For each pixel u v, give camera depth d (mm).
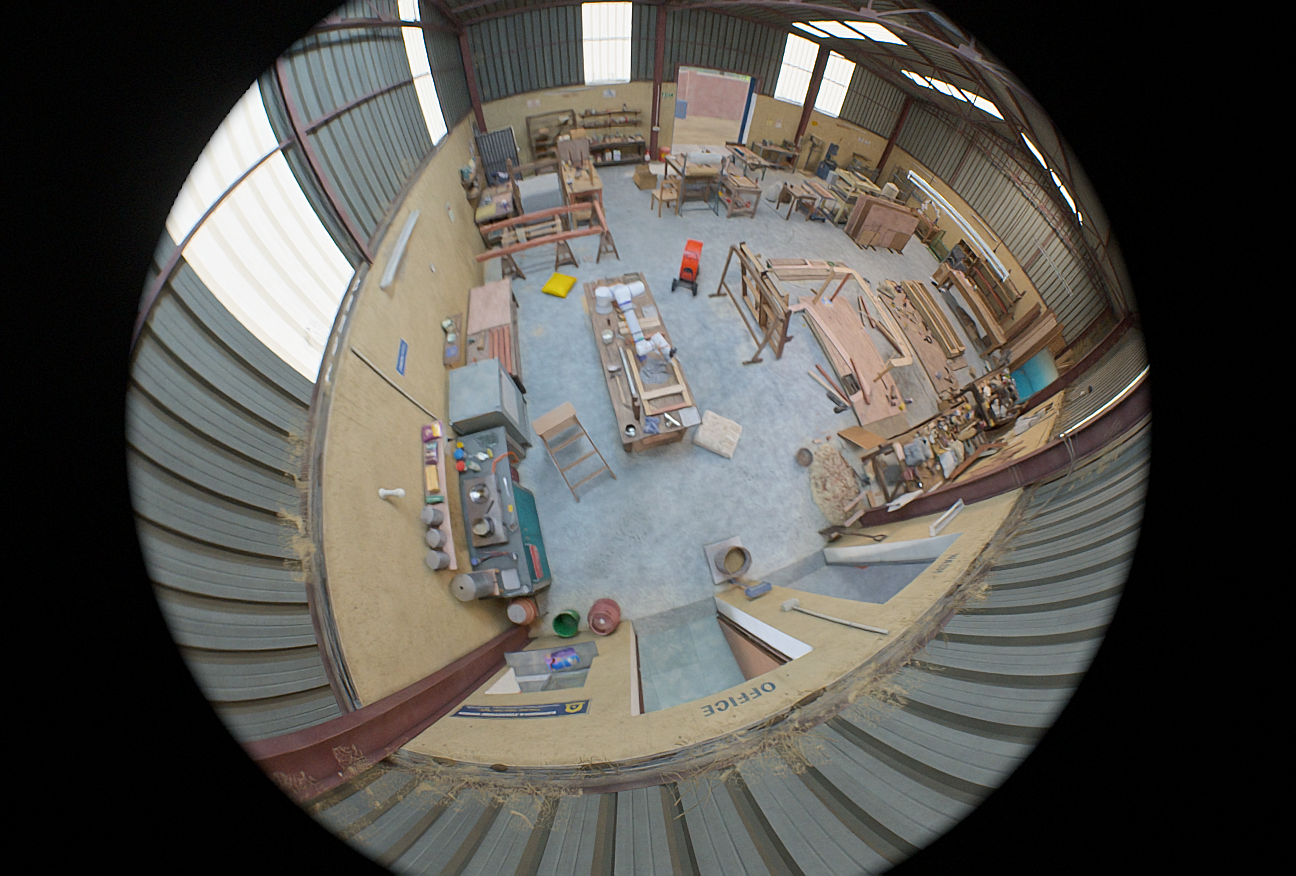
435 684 1093
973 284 5312
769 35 2992
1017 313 4058
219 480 387
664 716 970
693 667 2760
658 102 5057
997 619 477
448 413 2784
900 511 2655
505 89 3940
